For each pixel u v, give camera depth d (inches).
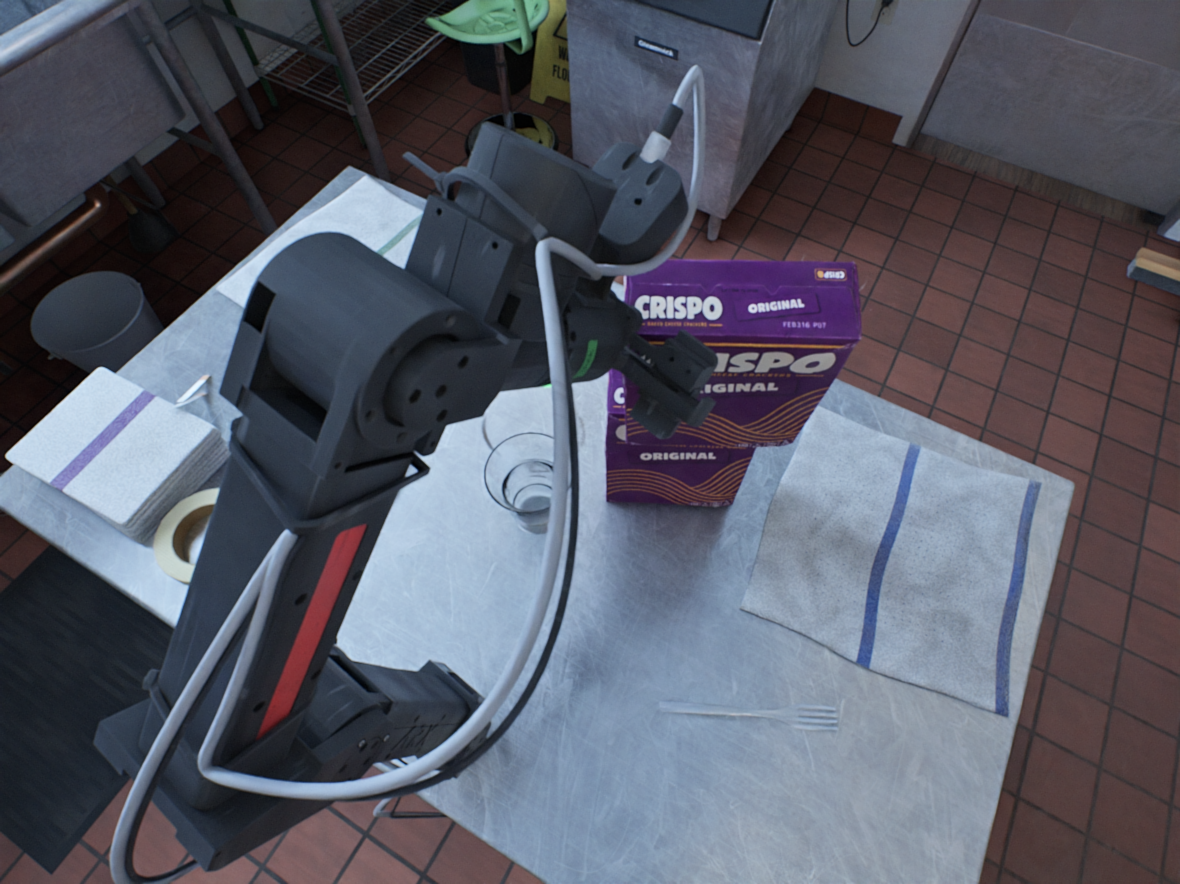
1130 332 84.16
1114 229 92.90
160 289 85.16
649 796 27.29
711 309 18.14
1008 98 90.53
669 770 27.76
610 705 28.94
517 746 28.11
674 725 28.60
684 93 12.80
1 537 68.96
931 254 90.10
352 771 14.95
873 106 98.39
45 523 32.56
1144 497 73.12
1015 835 57.45
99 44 58.71
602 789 27.38
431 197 10.77
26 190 58.65
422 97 104.61
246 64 96.64
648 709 28.89
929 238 91.54
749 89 69.25
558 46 97.35
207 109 66.83
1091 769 60.02
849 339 17.83
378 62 108.78
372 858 55.94
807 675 29.67
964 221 93.22
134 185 89.87
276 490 9.98
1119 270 89.21
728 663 29.87
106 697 61.58
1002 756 28.20
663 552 32.32
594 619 30.72
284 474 9.87
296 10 99.85
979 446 35.42
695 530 32.90
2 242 58.76
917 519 33.20
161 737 10.21
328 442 9.14
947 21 85.55
